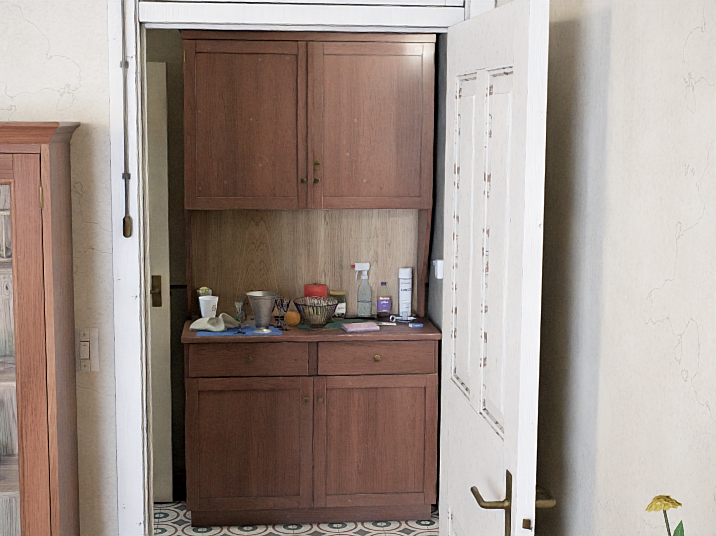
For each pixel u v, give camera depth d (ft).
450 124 9.823
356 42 16.741
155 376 17.498
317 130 16.847
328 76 16.784
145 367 10.146
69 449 9.511
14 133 8.496
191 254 17.707
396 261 18.196
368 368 16.663
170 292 17.409
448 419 10.009
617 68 7.466
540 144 7.332
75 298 9.914
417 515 17.144
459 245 9.555
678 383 6.482
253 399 16.561
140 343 9.974
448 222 9.945
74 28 9.618
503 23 7.893
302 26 9.955
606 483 7.744
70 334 9.618
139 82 9.735
